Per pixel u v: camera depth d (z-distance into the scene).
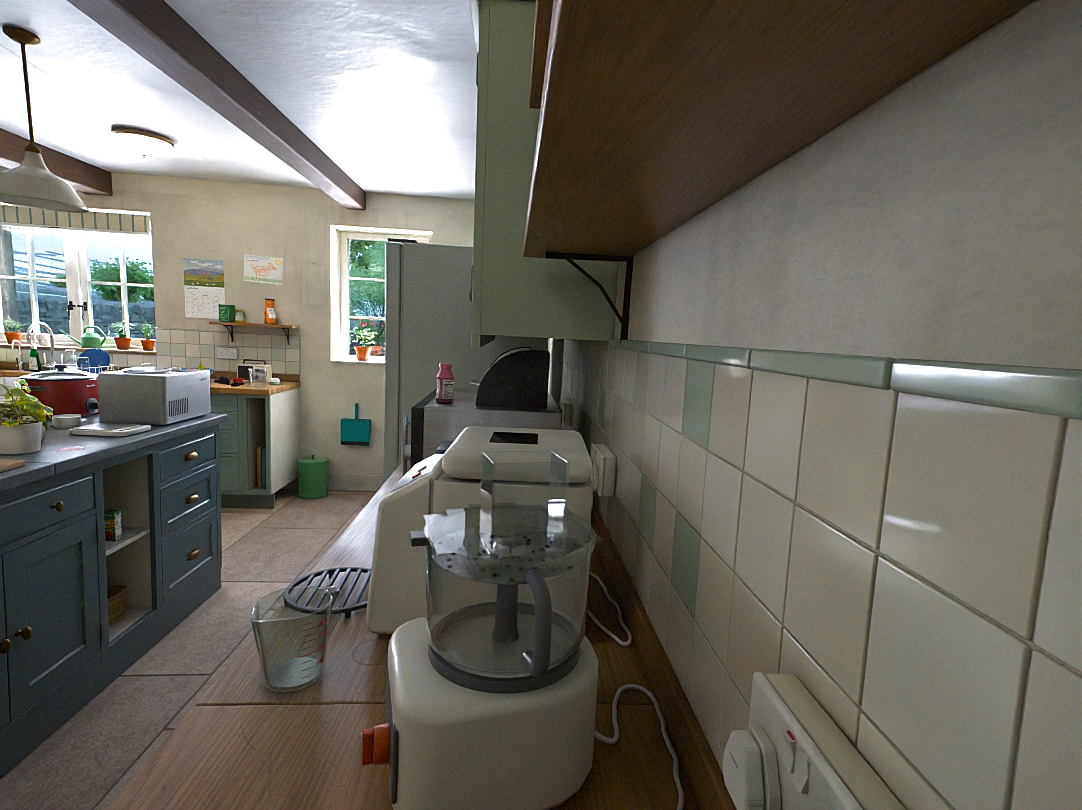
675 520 0.770
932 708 0.308
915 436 0.326
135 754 1.902
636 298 1.112
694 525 0.692
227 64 2.418
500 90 1.251
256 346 4.713
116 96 2.907
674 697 0.711
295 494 4.737
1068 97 0.258
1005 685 0.266
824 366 0.413
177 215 4.558
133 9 1.846
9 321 4.656
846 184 0.420
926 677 0.313
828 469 0.411
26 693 1.860
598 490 1.204
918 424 0.324
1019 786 0.258
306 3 1.952
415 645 0.651
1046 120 0.268
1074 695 0.235
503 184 1.276
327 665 0.838
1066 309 0.253
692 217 0.769
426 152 3.490
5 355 4.610
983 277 0.296
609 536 1.249
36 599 1.884
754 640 0.519
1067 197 0.256
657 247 0.966
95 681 2.166
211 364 4.710
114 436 2.310
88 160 4.179
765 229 0.550
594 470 1.214
